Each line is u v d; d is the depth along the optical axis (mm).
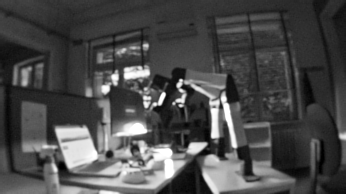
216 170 1171
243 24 4158
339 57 3121
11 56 5671
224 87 1004
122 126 1675
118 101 1650
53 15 4372
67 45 4923
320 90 3477
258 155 3063
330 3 2716
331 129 1046
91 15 4826
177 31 4096
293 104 3797
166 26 4116
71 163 1033
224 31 3981
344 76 3076
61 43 4710
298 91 3663
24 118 1111
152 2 4445
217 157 1518
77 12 4773
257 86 3779
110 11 4700
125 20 4599
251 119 3986
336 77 3123
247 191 808
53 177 699
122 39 4812
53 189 689
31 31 3763
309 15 3605
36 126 1201
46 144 1266
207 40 4099
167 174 1000
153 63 4340
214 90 1540
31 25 3748
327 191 1093
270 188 810
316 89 3500
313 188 1180
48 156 713
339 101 3080
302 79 3587
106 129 1996
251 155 3105
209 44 4037
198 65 4106
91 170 1038
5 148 938
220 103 1531
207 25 4122
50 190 684
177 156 1479
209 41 4088
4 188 652
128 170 896
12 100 1031
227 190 809
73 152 1096
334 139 1032
